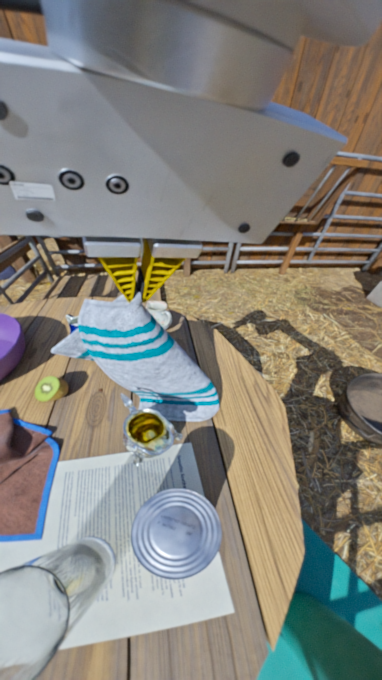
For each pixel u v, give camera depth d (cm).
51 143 5.8
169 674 14.1
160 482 27.5
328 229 194.1
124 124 5.7
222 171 7.8
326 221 187.3
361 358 123.3
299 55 98.1
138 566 20.5
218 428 33.7
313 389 105.7
